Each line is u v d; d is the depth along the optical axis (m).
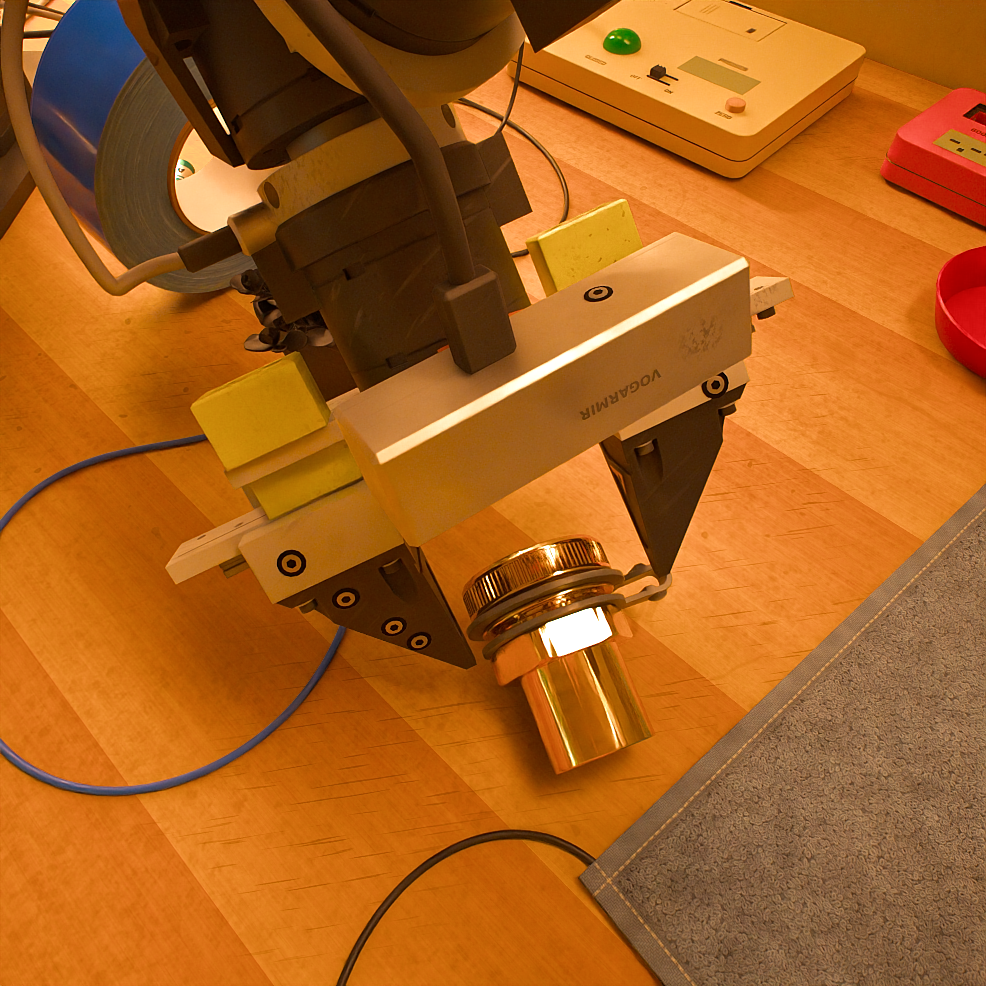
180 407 0.369
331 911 0.245
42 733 0.278
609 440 0.240
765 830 0.254
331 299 0.201
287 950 0.239
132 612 0.306
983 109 0.470
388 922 0.243
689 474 0.240
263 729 0.276
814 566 0.316
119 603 0.309
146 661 0.294
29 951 0.239
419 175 0.127
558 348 0.149
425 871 0.250
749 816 0.256
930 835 0.253
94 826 0.260
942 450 0.351
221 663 0.293
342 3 0.143
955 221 0.448
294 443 0.208
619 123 0.502
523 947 0.239
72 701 0.285
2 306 0.411
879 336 0.394
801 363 0.383
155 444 0.352
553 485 0.341
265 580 0.217
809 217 0.452
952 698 0.279
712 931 0.237
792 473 0.344
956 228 0.445
